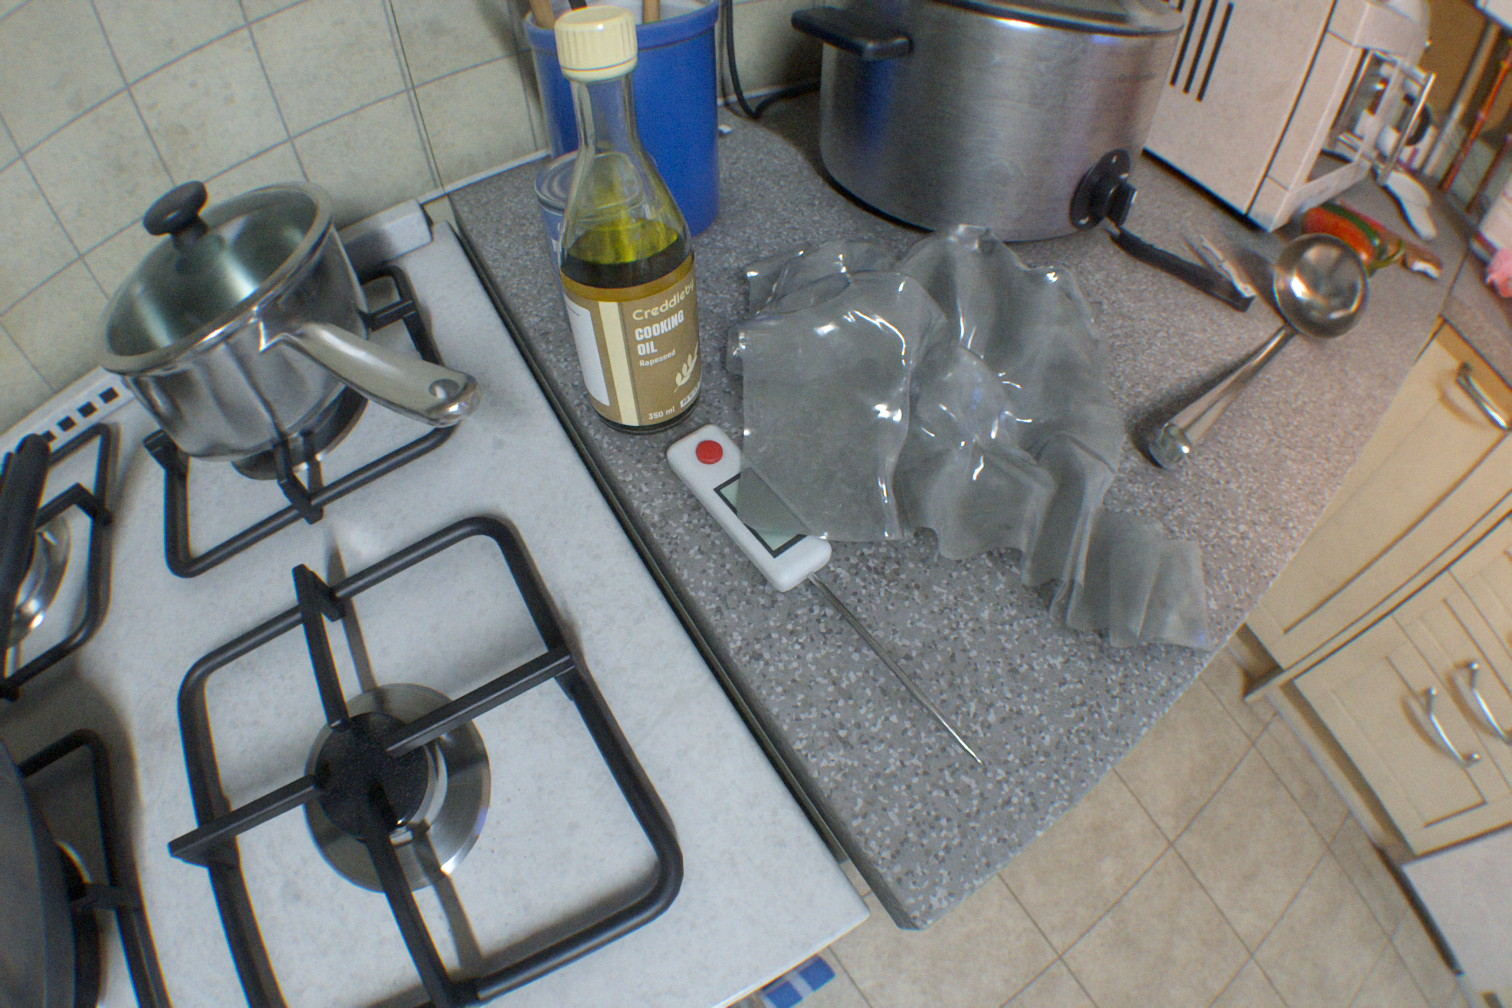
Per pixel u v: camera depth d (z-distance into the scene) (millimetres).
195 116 347
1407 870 752
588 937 223
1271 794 1000
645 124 372
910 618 294
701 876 252
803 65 611
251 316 275
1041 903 948
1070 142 370
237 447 319
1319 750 1010
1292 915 852
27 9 206
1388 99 453
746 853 257
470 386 231
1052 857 993
